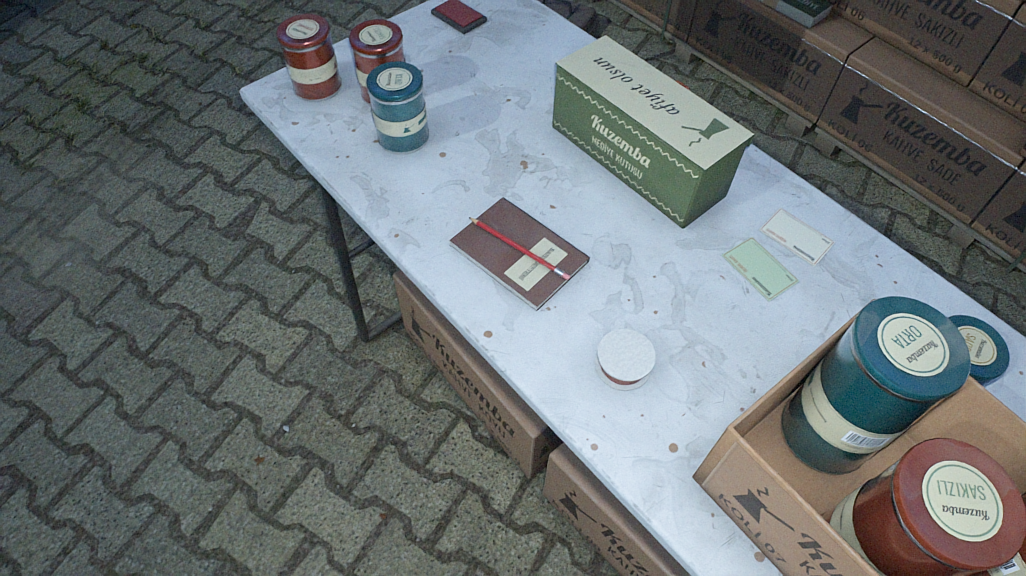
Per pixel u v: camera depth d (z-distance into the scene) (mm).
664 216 992
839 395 666
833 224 989
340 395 1671
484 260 928
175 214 1997
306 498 1524
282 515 1500
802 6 1993
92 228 1963
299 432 1614
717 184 951
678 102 947
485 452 1594
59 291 1835
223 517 1494
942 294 920
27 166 2105
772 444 789
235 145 2166
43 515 1486
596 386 835
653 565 1223
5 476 1532
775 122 2265
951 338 627
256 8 2600
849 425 675
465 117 1107
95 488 1523
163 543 1458
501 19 1264
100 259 1901
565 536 1485
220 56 2428
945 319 637
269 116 1105
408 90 972
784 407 810
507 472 1567
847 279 933
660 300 908
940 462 556
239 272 1879
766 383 840
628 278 928
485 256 932
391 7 2608
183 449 1585
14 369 1693
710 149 894
